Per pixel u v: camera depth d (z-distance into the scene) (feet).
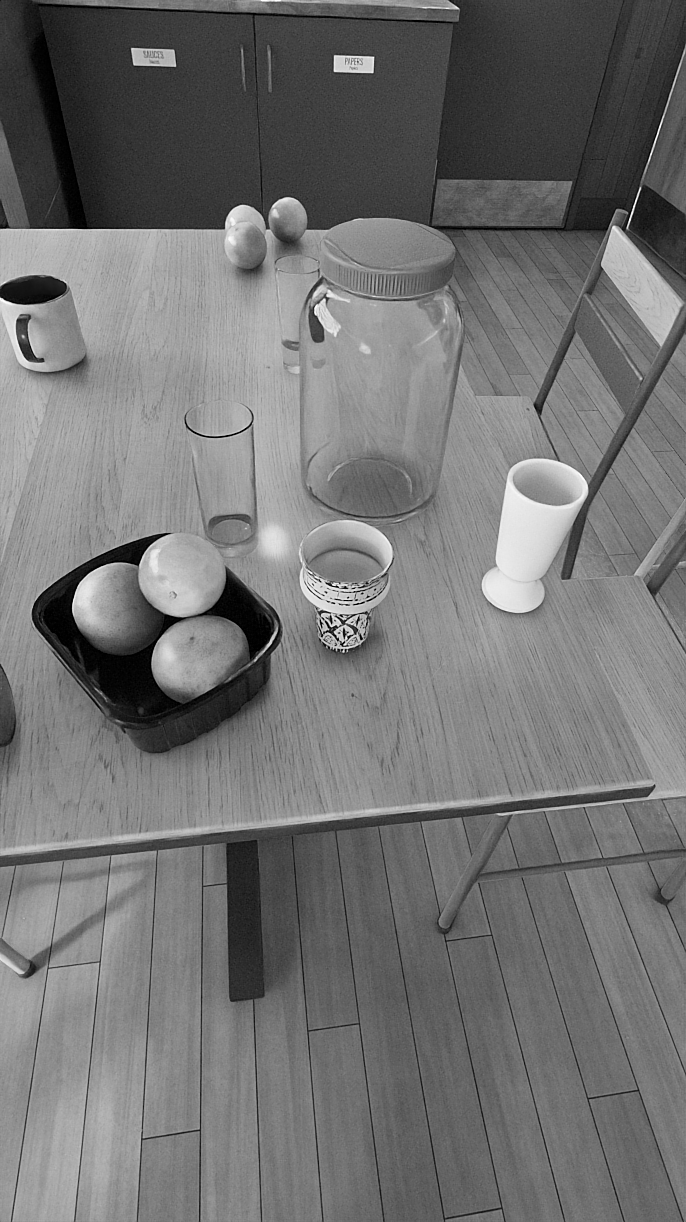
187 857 4.106
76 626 2.015
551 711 1.971
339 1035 3.532
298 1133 3.256
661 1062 3.524
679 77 9.901
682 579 5.929
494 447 2.835
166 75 7.638
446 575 2.320
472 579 2.313
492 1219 3.086
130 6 7.138
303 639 2.103
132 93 7.717
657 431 7.464
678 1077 3.484
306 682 1.996
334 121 8.172
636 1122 3.351
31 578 2.215
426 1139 3.265
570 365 8.343
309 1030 3.540
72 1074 3.365
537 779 1.823
